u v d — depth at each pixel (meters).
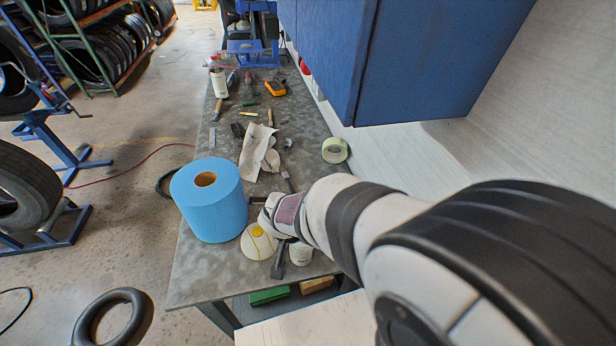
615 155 0.232
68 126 2.597
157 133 2.558
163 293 1.391
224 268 0.640
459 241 0.058
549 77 0.276
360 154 0.844
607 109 0.233
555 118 0.276
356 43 0.271
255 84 1.504
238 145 1.015
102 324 1.265
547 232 0.056
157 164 2.201
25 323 1.253
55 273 1.449
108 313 1.304
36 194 1.324
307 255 0.603
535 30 0.283
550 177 0.288
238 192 0.626
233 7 3.202
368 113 0.339
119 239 1.633
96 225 1.706
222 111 1.245
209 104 1.295
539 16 0.277
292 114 1.247
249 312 1.164
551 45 0.270
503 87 0.330
